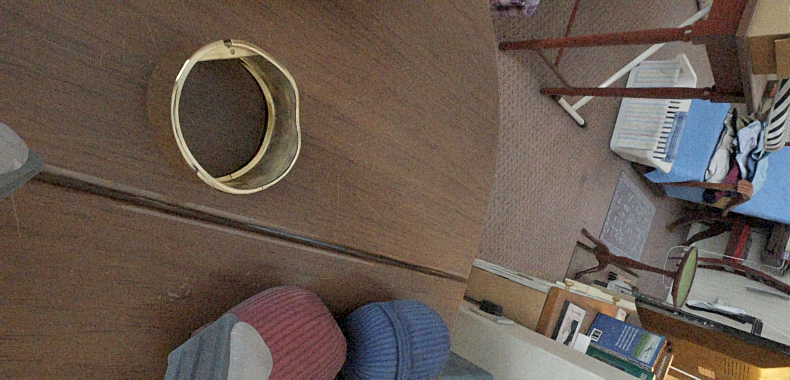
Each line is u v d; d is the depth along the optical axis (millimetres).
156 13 184
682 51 2885
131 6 177
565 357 855
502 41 1531
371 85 271
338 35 247
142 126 189
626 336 1210
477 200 378
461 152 348
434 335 291
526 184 1869
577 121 2034
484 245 1749
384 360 262
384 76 277
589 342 1211
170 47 190
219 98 209
